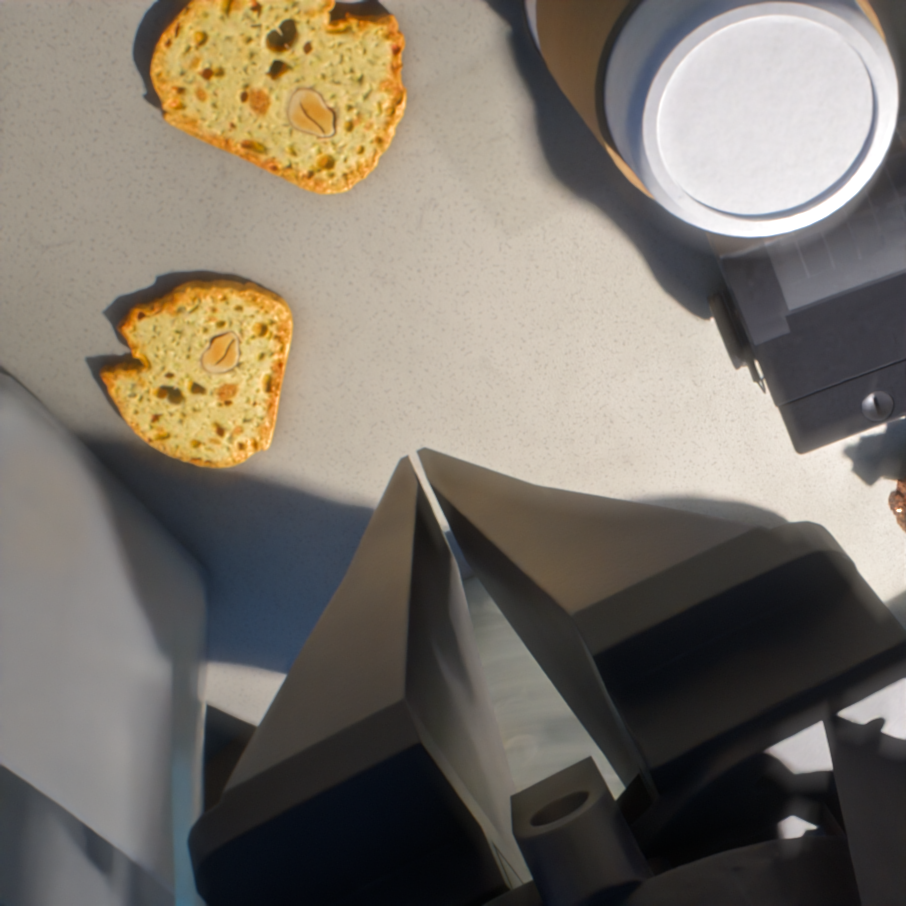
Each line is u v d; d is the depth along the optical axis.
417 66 0.211
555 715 0.322
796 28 0.137
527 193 0.249
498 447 0.314
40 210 0.200
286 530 0.312
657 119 0.142
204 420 0.263
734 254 0.228
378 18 0.195
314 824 0.095
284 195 0.225
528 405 0.305
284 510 0.305
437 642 0.124
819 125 0.150
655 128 0.143
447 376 0.287
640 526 0.114
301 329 0.258
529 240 0.260
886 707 0.107
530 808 0.102
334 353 0.268
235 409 0.265
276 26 0.187
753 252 0.228
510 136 0.234
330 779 0.094
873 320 0.248
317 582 0.334
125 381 0.243
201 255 0.229
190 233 0.223
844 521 0.389
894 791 0.104
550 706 0.324
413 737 0.096
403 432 0.298
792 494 0.370
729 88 0.142
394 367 0.278
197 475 0.282
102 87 0.184
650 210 0.264
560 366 0.297
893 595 0.434
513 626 0.154
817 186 0.159
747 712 0.102
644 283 0.283
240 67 0.191
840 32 0.138
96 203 0.206
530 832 0.093
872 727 0.110
